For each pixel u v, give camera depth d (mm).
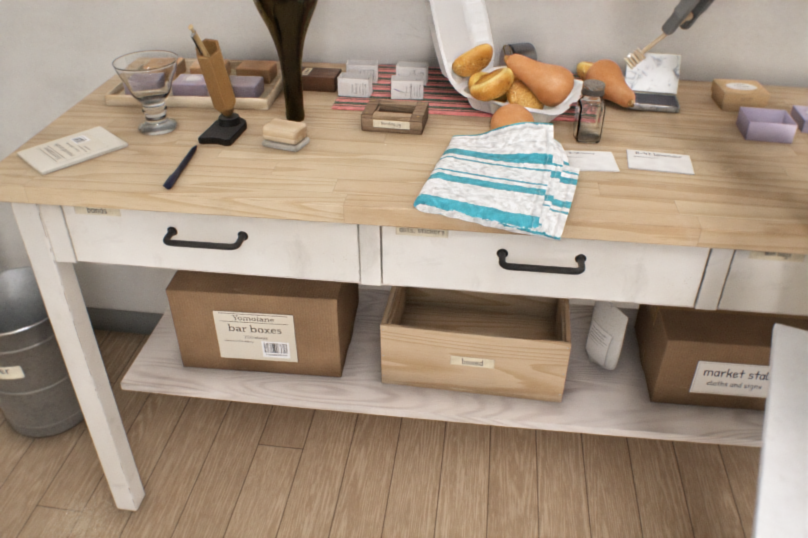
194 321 1426
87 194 1012
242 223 1050
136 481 1470
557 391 1399
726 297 1017
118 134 1166
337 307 1375
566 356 1347
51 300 1176
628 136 1160
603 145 1130
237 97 1267
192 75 1300
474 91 1162
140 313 1921
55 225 1094
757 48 1348
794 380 731
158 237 1083
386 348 1407
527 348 1351
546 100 1161
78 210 1073
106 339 1943
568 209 944
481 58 1203
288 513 1482
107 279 1874
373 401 1418
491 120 1102
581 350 1544
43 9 1481
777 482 623
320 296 1369
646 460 1597
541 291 1051
